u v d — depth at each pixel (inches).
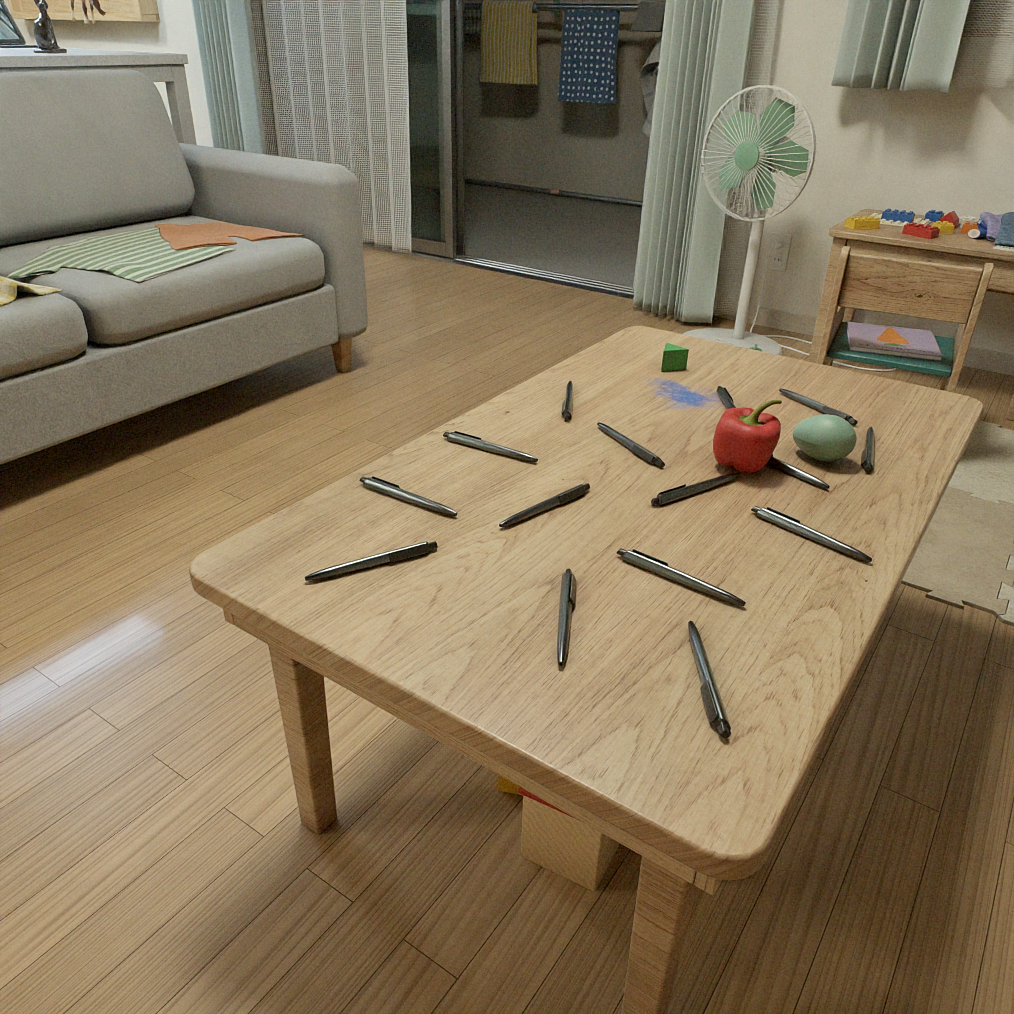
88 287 67.23
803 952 35.50
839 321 81.08
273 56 139.17
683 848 21.88
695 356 54.48
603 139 186.18
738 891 37.96
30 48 112.18
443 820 41.05
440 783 43.05
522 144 198.31
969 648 53.45
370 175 140.08
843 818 41.62
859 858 39.61
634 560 32.81
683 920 27.41
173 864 38.61
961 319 69.78
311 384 90.51
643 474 39.79
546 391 48.69
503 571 32.44
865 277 71.71
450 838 40.14
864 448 42.34
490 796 42.39
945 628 55.21
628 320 112.85
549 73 187.21
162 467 72.97
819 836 40.66
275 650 34.75
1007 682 50.68
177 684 49.10
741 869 21.55
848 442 39.83
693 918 36.76
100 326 67.23
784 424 45.23
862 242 86.58
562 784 23.75
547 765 23.95
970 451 78.31
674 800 22.92
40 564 59.63
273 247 80.26
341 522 35.40
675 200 105.56
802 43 96.09
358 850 39.46
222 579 31.60
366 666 27.48
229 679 49.56
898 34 87.34
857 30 88.74
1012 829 41.24
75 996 33.30
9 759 43.88
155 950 35.02
